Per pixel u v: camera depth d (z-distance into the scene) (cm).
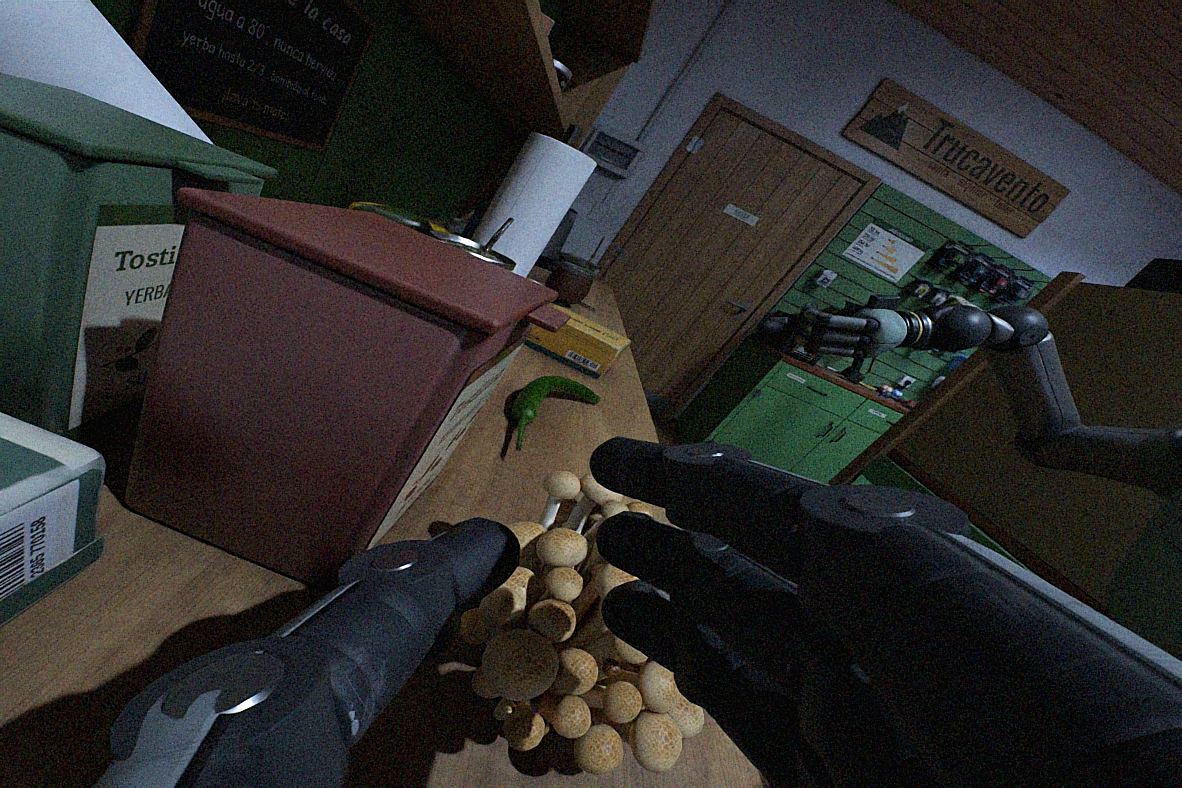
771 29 207.7
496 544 9.6
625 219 248.9
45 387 14.0
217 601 13.7
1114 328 101.5
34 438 10.2
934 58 211.1
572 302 85.0
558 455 32.0
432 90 83.2
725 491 7.0
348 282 10.9
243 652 5.6
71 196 11.3
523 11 46.2
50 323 13.0
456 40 67.0
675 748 12.1
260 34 43.1
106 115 14.4
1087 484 90.1
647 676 13.0
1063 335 111.5
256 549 15.0
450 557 8.5
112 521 14.5
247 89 46.0
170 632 12.4
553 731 14.4
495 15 50.5
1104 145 225.8
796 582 5.8
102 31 19.9
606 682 15.1
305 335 11.6
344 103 63.1
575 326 51.2
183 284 11.4
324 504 13.8
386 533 18.1
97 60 19.8
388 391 12.0
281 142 56.7
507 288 15.1
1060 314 115.1
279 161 58.6
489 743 13.3
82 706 10.0
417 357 11.5
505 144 139.6
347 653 6.0
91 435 16.8
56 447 10.3
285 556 15.0
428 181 108.7
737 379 258.2
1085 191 236.5
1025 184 233.8
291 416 12.6
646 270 261.4
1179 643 21.8
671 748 12.0
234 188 16.7
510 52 62.1
